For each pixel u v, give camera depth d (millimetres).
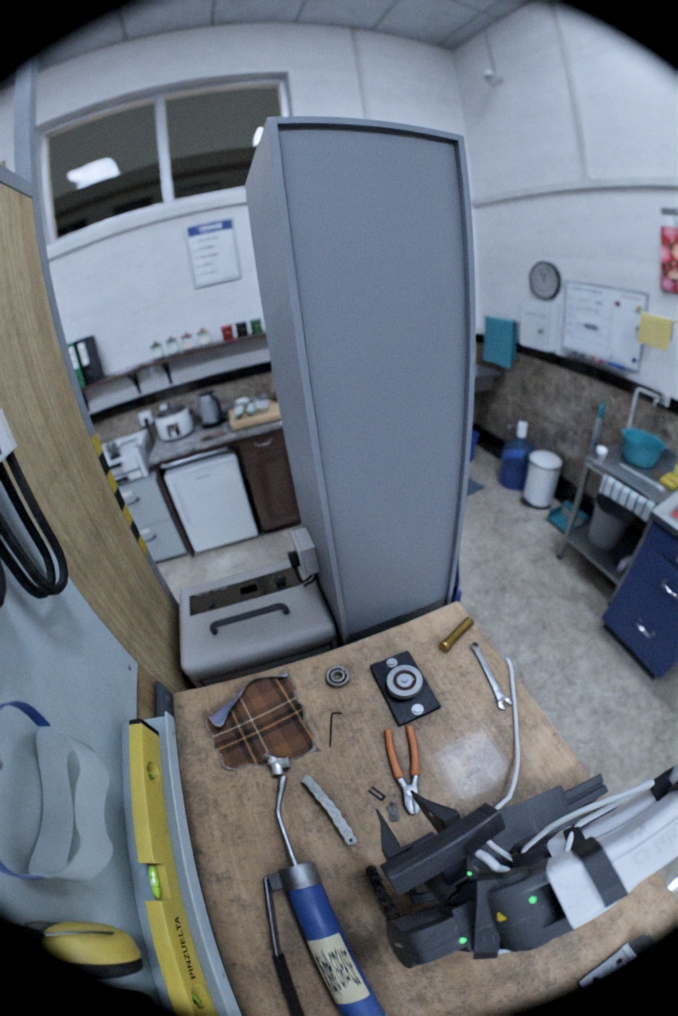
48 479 443
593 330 1673
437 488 675
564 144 1141
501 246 2091
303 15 821
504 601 1771
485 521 2353
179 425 2041
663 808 123
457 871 202
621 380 1598
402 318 480
